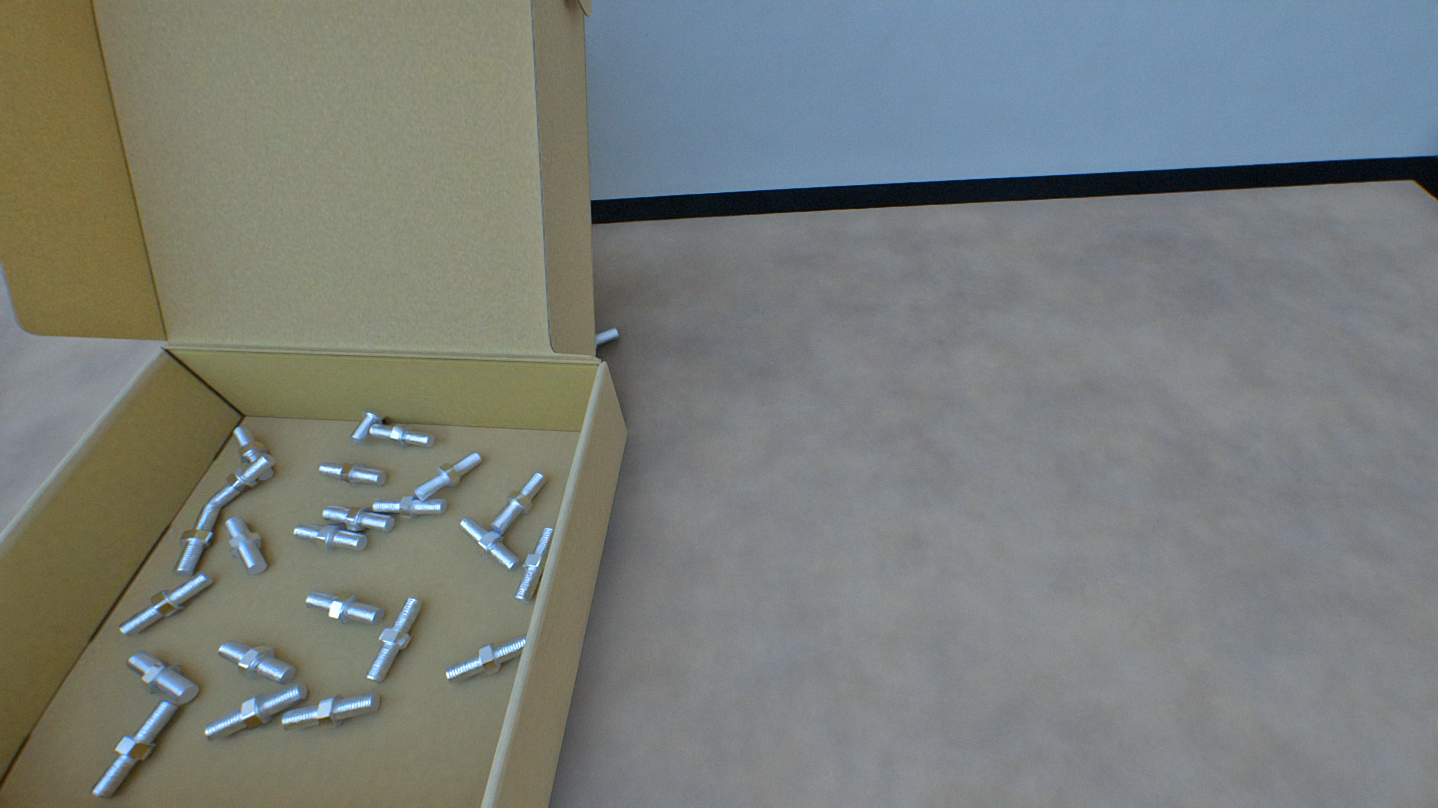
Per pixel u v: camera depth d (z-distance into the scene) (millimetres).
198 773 387
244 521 484
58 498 416
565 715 393
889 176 680
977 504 479
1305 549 447
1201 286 613
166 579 466
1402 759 366
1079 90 608
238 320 471
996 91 606
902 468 501
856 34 558
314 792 378
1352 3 552
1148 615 423
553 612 364
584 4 363
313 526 473
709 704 401
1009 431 518
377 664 408
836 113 618
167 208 452
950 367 562
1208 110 631
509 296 447
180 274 465
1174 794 361
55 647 418
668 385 562
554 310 363
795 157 656
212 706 410
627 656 421
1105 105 622
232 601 453
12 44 374
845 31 555
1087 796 362
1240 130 651
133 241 453
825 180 681
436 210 435
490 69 407
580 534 410
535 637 338
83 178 419
